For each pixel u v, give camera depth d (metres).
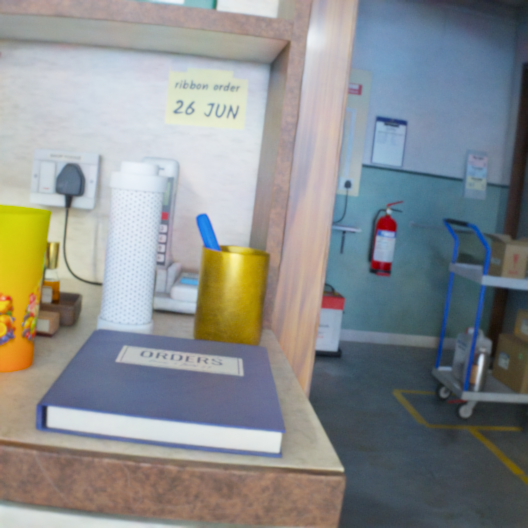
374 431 3.164
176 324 0.788
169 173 0.870
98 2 0.738
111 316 0.666
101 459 0.409
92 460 0.408
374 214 4.870
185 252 0.996
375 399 3.659
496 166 4.916
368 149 4.799
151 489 0.415
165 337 0.643
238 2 0.952
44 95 0.942
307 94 0.995
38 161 0.919
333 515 0.430
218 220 0.995
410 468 2.761
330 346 4.472
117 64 0.947
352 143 4.748
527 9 4.614
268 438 0.447
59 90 0.943
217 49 0.893
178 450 0.437
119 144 0.964
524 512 2.404
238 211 0.996
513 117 4.797
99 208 0.974
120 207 0.652
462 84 4.801
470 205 4.937
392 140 4.792
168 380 0.516
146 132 0.966
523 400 3.399
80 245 0.979
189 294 0.832
